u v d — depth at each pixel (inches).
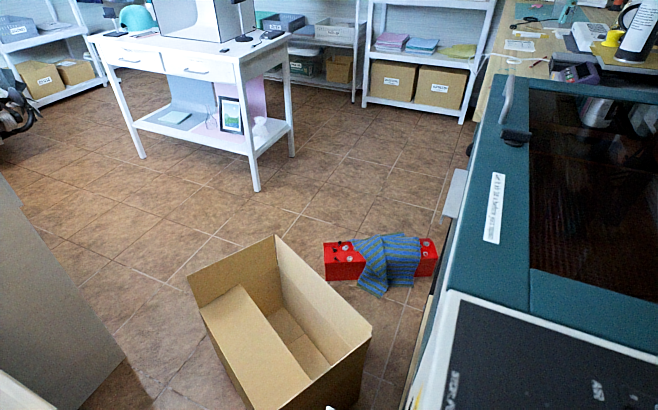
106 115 115.67
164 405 45.34
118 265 64.23
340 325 40.65
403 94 110.69
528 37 58.82
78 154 95.93
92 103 123.72
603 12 74.04
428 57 101.47
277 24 126.21
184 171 88.63
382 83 111.53
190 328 53.98
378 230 70.72
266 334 40.96
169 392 46.60
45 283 37.07
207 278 42.96
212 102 90.26
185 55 65.55
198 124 86.61
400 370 48.52
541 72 45.12
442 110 107.39
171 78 91.70
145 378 48.08
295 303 50.87
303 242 68.31
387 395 45.97
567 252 22.82
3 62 118.29
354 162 91.01
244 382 37.31
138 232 71.11
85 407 45.26
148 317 55.59
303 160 92.09
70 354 42.07
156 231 71.28
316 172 87.55
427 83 105.59
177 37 72.11
